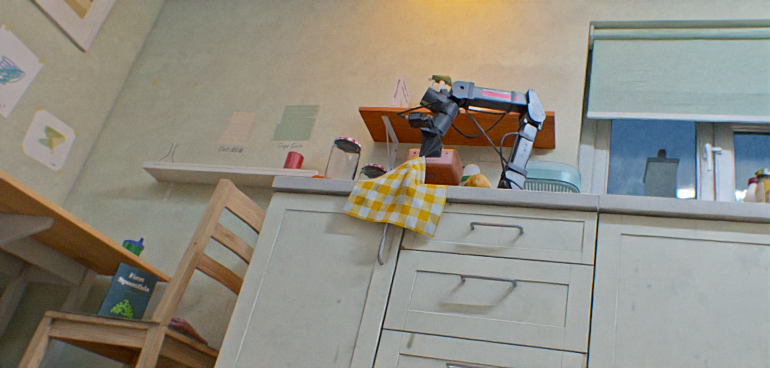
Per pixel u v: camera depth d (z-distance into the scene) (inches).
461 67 101.10
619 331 53.76
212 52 114.60
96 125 109.81
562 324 54.91
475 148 93.14
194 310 89.63
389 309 58.72
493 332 55.68
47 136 100.17
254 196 97.13
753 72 92.44
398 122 90.92
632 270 56.07
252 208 80.35
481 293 57.77
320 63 107.82
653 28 99.35
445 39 104.67
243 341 60.30
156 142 106.72
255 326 60.80
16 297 92.99
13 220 73.70
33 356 70.03
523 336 54.98
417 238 61.82
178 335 70.87
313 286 61.61
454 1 108.44
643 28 99.72
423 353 56.06
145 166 98.45
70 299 89.75
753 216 55.23
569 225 59.23
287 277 62.67
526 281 57.45
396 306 58.72
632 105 94.12
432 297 58.55
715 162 91.79
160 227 97.93
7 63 92.57
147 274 78.76
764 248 54.63
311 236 64.39
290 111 103.95
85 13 104.95
